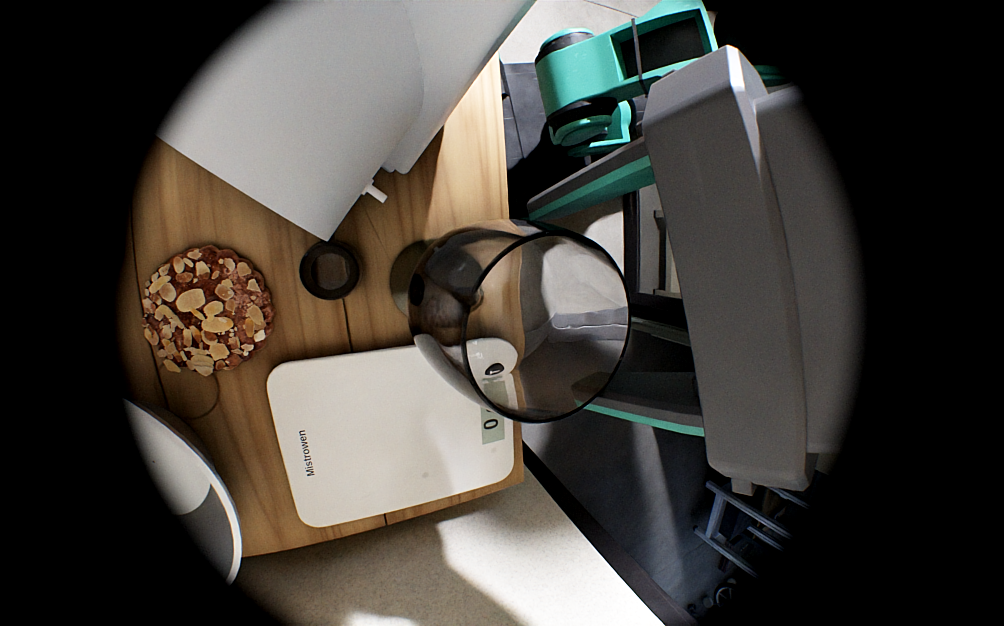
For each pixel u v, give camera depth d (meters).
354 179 0.129
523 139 1.011
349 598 0.269
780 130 0.056
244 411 0.255
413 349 0.282
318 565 0.304
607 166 0.099
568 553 0.310
